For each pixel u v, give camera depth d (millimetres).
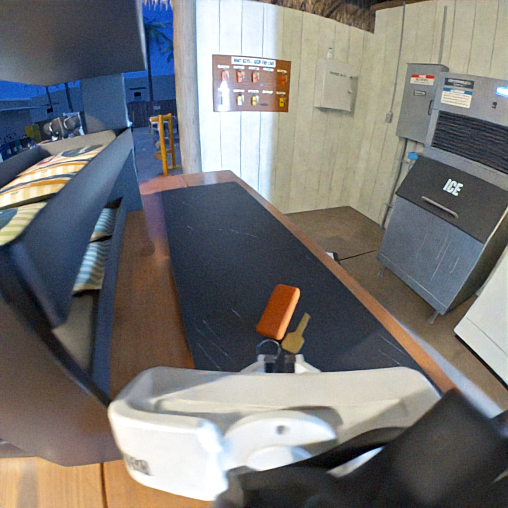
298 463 55
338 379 141
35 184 204
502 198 885
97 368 204
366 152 2506
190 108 1634
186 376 151
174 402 126
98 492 137
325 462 51
